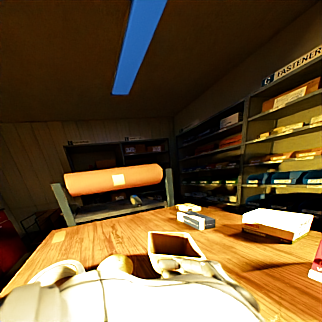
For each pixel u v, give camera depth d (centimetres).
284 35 101.8
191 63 121.9
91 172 54.9
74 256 32.3
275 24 96.8
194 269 11.1
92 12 75.6
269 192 136.6
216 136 148.9
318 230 98.6
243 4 81.8
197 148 205.0
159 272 21.1
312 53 72.7
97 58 104.2
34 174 206.2
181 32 93.3
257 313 5.4
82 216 84.3
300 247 24.6
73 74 116.1
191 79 143.7
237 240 29.6
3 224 135.3
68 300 5.1
